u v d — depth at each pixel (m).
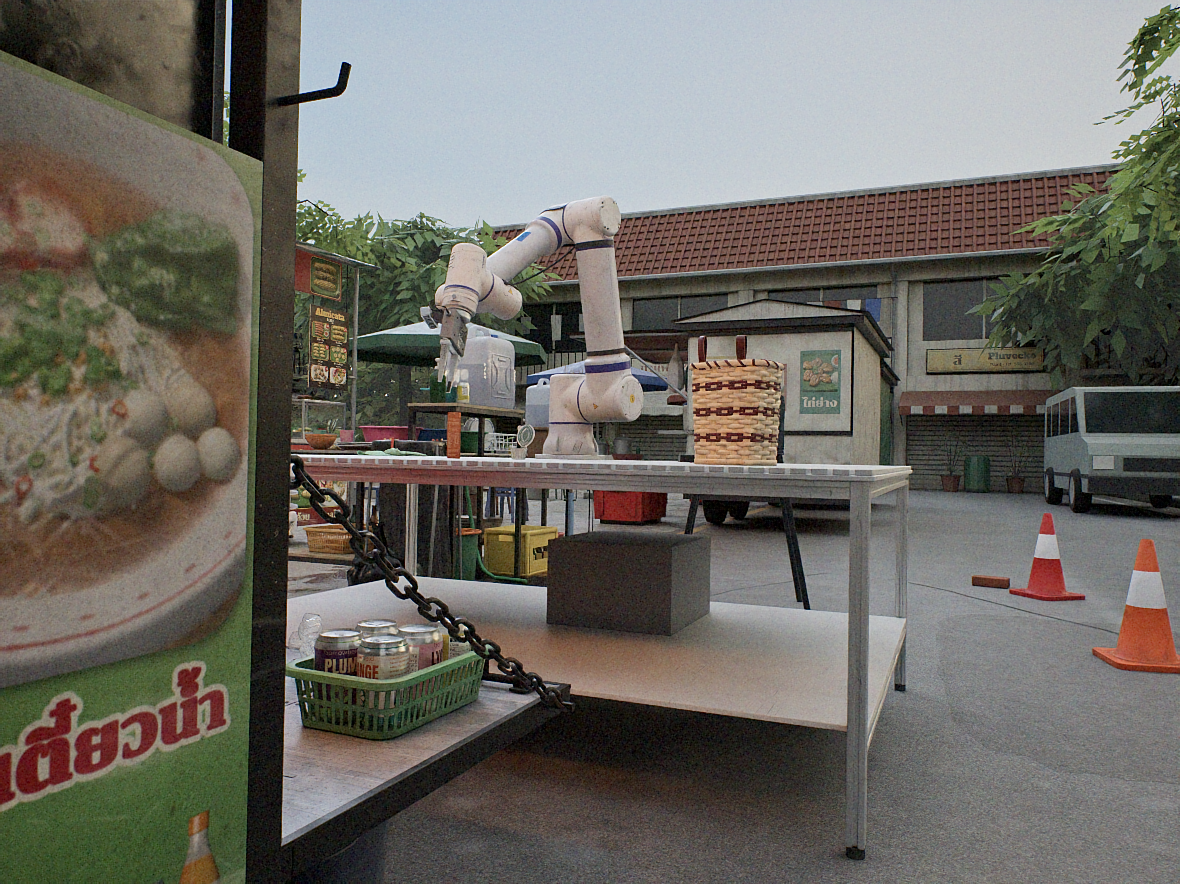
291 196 0.756
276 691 0.746
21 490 0.541
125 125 0.604
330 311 6.645
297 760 1.000
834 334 8.085
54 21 0.602
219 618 0.685
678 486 1.706
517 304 2.529
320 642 1.122
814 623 2.584
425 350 11.232
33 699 0.549
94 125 0.583
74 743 0.575
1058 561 4.634
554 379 3.046
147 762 0.626
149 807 0.628
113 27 0.643
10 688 0.536
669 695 1.776
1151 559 3.113
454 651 1.225
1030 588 4.679
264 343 0.729
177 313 0.646
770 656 2.142
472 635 1.048
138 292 0.615
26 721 0.545
